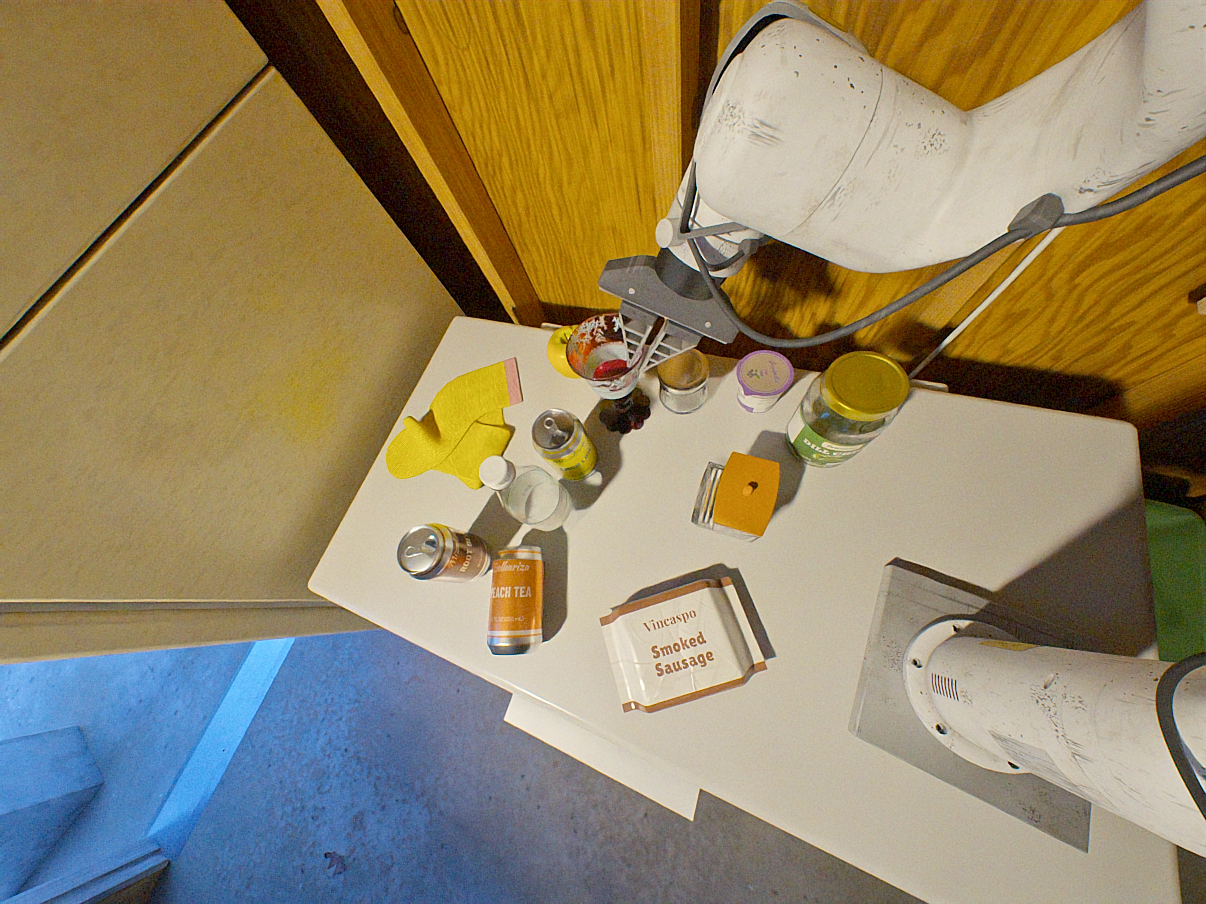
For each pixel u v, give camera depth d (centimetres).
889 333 67.8
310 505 60.8
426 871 110.8
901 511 44.6
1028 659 27.6
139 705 149.7
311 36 56.7
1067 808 32.2
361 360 63.0
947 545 42.4
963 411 47.3
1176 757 17.3
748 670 39.6
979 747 33.9
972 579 40.8
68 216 33.8
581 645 46.4
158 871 124.1
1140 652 36.0
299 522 59.8
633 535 50.0
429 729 124.8
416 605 52.6
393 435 64.6
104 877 115.1
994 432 45.7
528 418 60.2
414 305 70.0
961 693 31.7
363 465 68.1
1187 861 83.2
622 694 41.9
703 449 52.4
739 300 76.3
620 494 52.4
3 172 30.5
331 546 59.0
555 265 84.6
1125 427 43.1
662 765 40.6
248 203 45.0
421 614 52.0
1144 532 39.4
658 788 41.3
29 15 29.9
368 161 75.0
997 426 45.8
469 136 63.1
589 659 45.6
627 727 42.3
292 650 144.9
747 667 39.7
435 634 50.6
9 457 34.0
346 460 64.8
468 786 116.5
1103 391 67.7
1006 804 33.0
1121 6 32.3
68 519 38.0
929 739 35.5
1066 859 32.3
